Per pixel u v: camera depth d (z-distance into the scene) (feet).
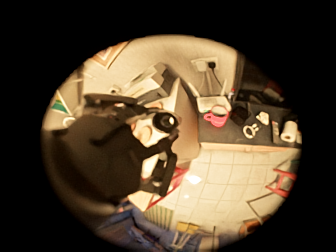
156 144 0.201
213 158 2.483
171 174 0.229
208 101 1.026
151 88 0.565
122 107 0.217
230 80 0.555
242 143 0.781
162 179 0.199
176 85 0.746
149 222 3.132
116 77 0.631
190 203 2.413
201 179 2.526
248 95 0.431
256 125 0.625
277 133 0.335
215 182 2.222
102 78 0.501
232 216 1.127
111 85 0.823
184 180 2.844
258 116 0.562
